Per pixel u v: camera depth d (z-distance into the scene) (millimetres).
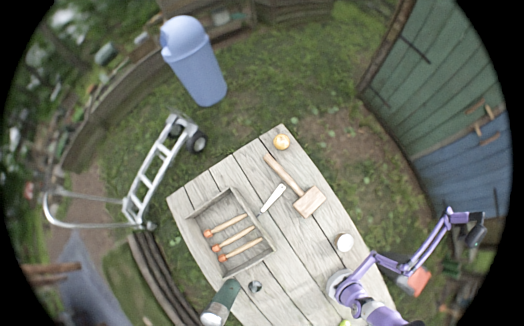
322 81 1585
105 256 935
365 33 1959
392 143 1281
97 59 1684
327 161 1335
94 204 1568
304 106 1533
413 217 1007
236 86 1684
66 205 1737
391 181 1175
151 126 1755
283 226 560
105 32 6632
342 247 465
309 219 554
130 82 1581
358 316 221
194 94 1487
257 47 1951
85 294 1012
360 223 1126
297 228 550
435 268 671
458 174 496
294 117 1506
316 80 1623
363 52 1748
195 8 1279
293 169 620
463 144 393
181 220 614
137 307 757
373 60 977
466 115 296
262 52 1894
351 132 1383
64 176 1971
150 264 1026
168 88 1935
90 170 1798
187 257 1230
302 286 472
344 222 528
